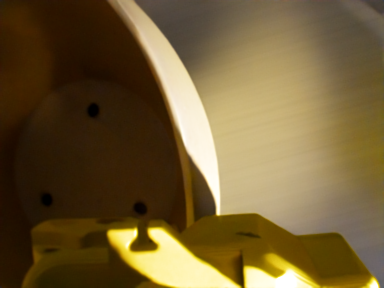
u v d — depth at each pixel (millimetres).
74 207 324
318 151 302
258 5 308
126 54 293
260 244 123
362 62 297
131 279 119
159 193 313
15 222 325
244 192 309
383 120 295
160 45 203
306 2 303
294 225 304
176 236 122
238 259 120
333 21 300
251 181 309
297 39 304
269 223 147
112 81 317
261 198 307
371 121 296
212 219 140
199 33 314
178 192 308
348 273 126
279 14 305
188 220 189
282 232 146
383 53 295
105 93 320
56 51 307
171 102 189
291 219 304
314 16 302
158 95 299
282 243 135
